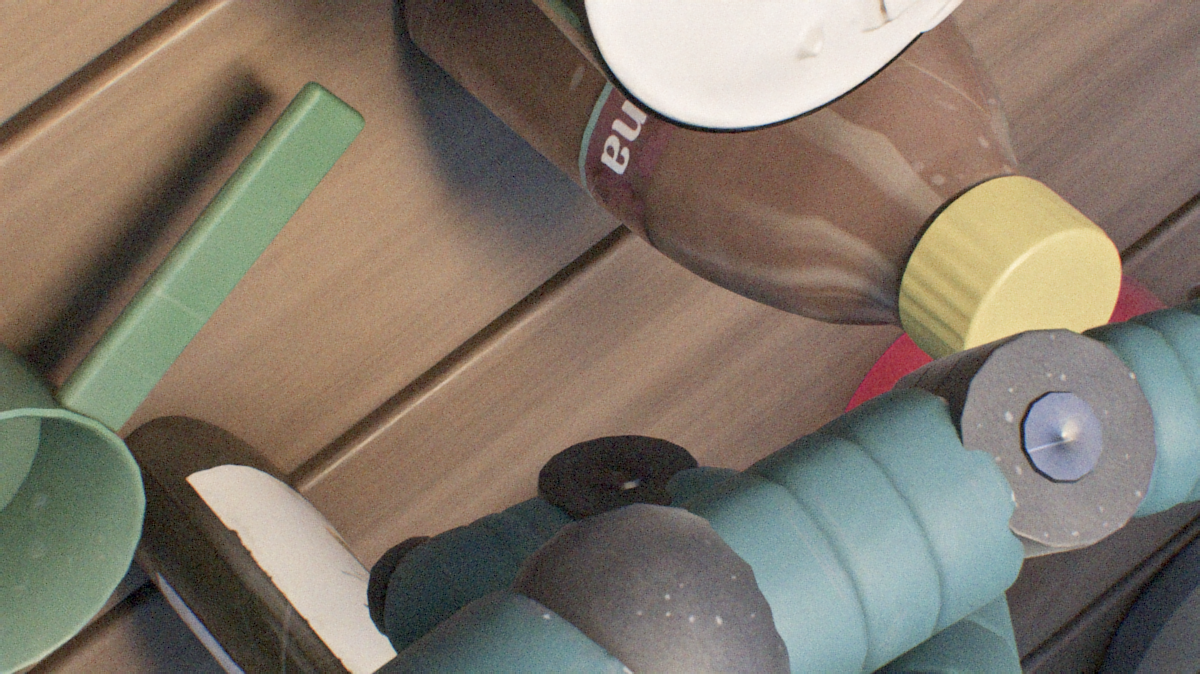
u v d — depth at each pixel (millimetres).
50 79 556
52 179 568
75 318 590
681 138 528
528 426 682
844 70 484
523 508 259
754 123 478
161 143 579
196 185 589
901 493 220
